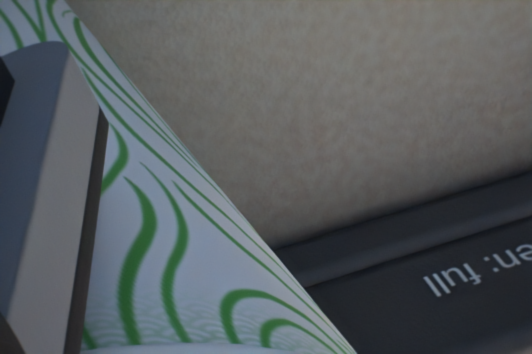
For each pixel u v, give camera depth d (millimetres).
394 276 200
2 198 62
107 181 94
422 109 209
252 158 200
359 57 197
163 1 177
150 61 182
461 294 195
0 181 64
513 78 213
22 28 127
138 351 68
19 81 77
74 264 62
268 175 204
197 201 100
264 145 200
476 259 202
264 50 189
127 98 122
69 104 74
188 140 193
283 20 187
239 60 188
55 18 139
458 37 203
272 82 193
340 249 207
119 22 176
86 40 139
